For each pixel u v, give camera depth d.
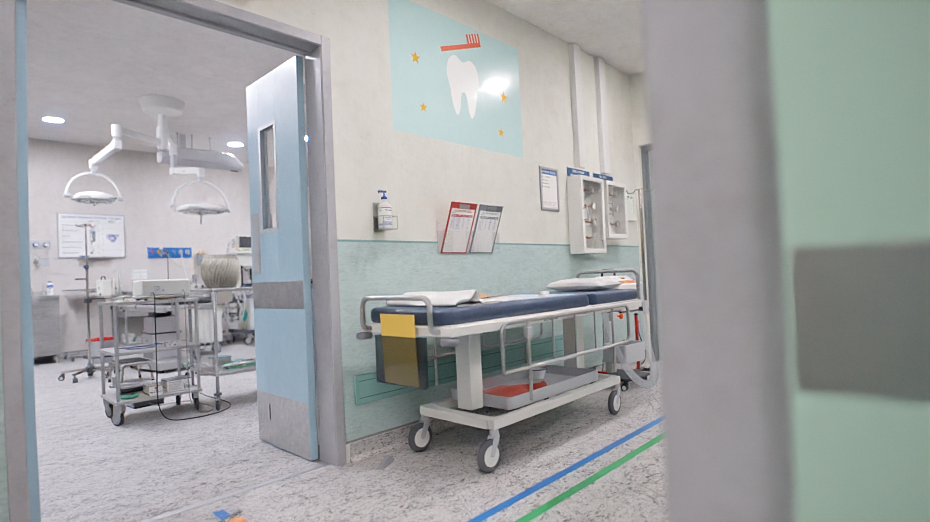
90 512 2.149
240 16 2.336
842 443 0.518
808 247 0.535
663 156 0.687
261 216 2.999
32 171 7.066
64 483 2.488
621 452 2.618
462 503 2.115
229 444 3.031
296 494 2.273
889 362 0.491
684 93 0.667
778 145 0.554
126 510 2.160
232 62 5.024
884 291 0.493
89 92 5.568
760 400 0.612
